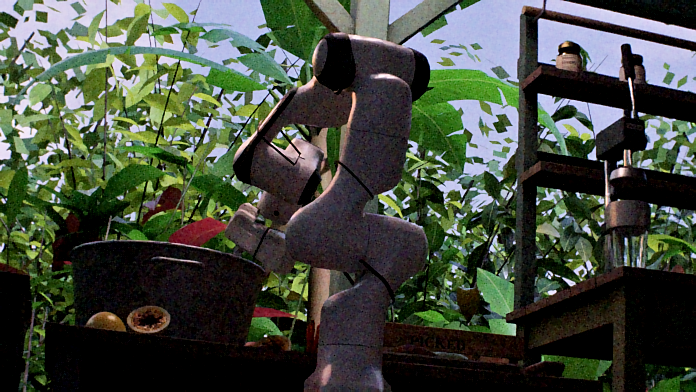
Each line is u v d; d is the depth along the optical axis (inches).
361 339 72.16
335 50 76.00
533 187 110.43
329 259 73.90
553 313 99.89
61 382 72.88
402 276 75.21
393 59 77.35
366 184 73.92
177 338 74.94
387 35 114.11
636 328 85.85
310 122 84.57
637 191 109.86
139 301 80.12
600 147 103.86
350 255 74.03
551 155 113.88
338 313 72.76
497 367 82.28
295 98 84.63
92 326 74.60
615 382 85.56
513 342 94.17
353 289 74.04
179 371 85.67
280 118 85.67
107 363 84.66
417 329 92.14
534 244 108.72
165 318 77.33
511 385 80.86
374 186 74.02
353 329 72.25
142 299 80.13
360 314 72.61
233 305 83.32
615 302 87.71
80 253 83.60
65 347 73.61
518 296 107.12
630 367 84.77
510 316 106.29
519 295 106.92
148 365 83.61
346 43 76.34
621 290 87.03
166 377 90.34
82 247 82.94
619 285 87.49
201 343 75.30
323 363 71.86
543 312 101.19
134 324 76.60
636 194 110.84
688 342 87.08
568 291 94.69
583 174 106.76
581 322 94.10
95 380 93.29
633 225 96.77
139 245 80.72
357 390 68.32
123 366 85.55
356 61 76.05
